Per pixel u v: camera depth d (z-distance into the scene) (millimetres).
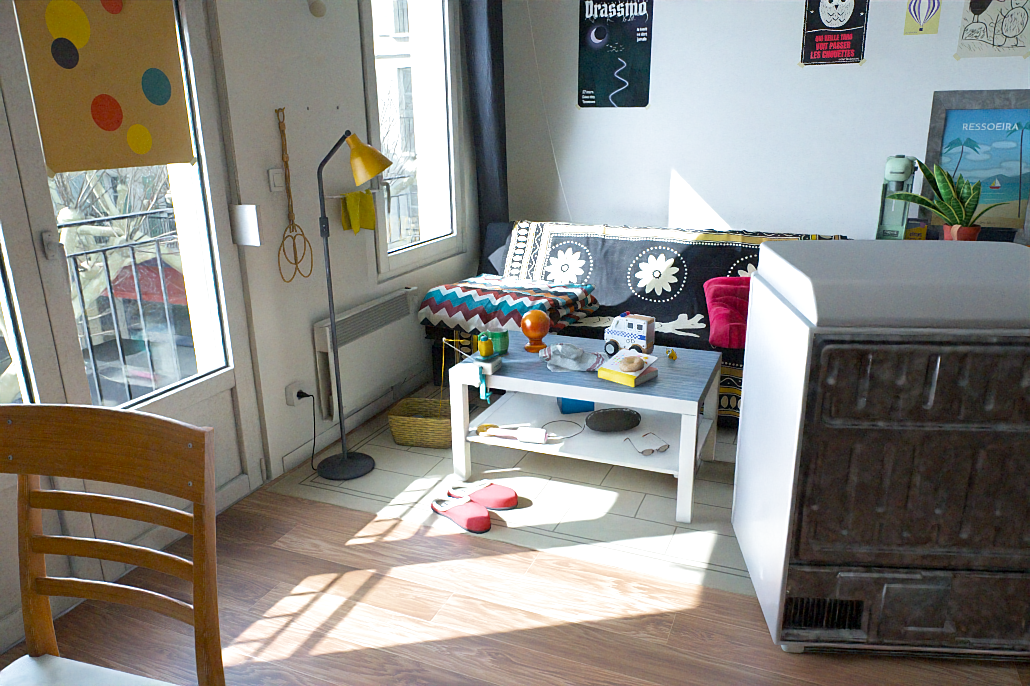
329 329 2966
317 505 2647
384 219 3375
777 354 1872
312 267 2893
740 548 2352
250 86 2522
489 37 3793
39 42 1877
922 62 3572
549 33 4203
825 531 1770
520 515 2560
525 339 3029
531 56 4278
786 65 3796
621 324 2835
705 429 2791
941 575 1778
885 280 1649
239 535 2461
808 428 1710
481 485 2685
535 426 2833
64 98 1953
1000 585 1784
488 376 2625
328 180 2965
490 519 2536
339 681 1819
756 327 2107
